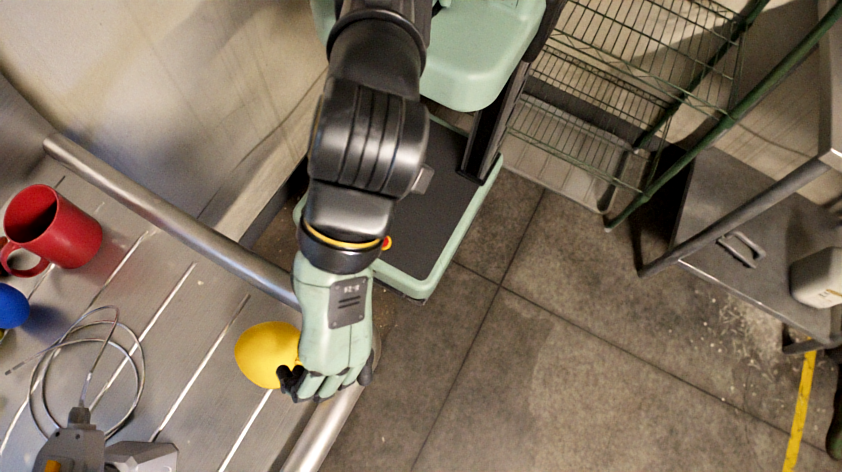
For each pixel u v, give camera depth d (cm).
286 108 129.3
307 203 29.2
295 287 32.6
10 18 48.6
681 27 131.5
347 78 29.7
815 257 129.0
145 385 49.7
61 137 59.9
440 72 64.0
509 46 66.0
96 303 52.8
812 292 127.5
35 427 45.8
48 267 53.6
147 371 50.4
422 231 129.4
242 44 98.3
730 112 98.9
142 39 72.7
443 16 67.1
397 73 30.8
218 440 48.3
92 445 34.5
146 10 70.5
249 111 113.4
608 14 140.6
